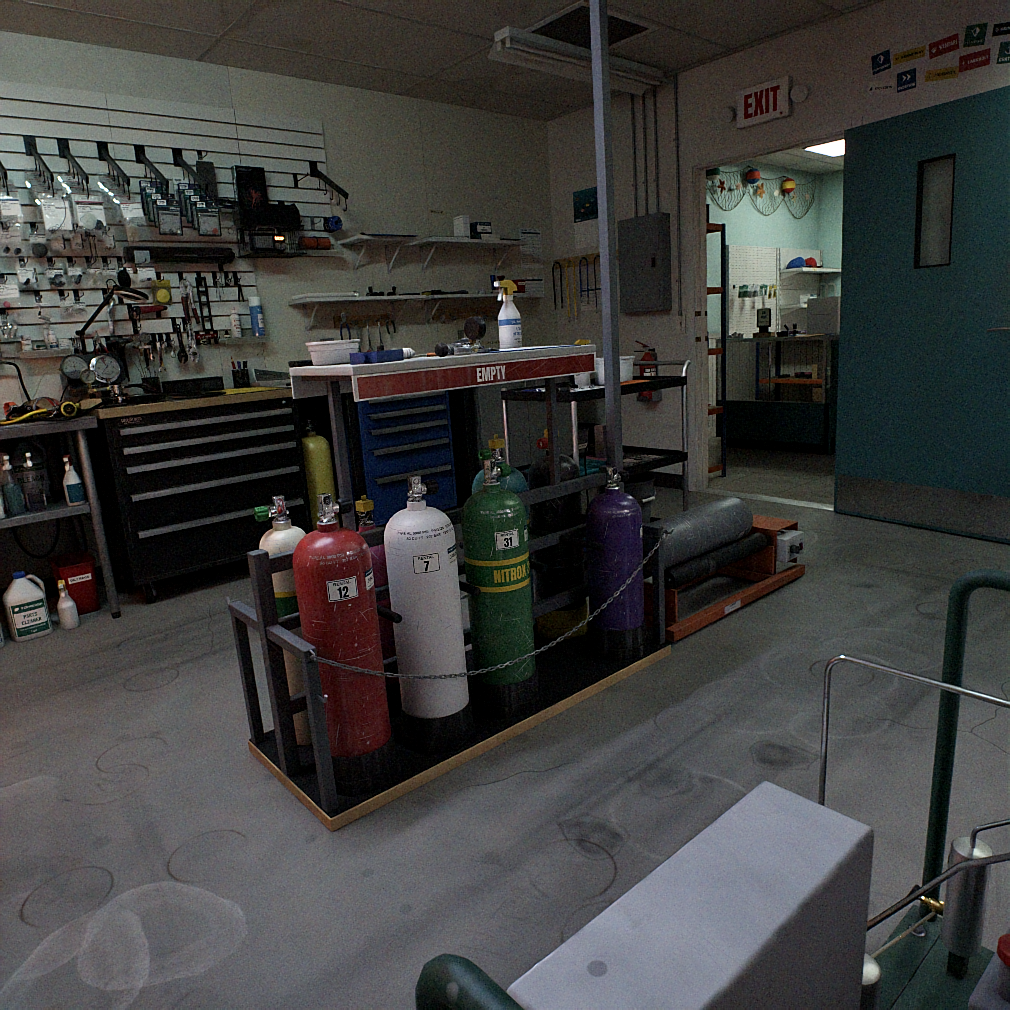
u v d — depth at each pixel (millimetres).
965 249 3304
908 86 3465
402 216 4576
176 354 3809
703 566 2734
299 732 1998
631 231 4753
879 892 1405
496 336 5196
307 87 4070
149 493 3211
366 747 1764
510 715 2082
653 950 520
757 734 1987
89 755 2099
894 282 3609
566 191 5234
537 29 3612
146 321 3675
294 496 3701
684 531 2687
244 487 3525
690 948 519
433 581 1836
